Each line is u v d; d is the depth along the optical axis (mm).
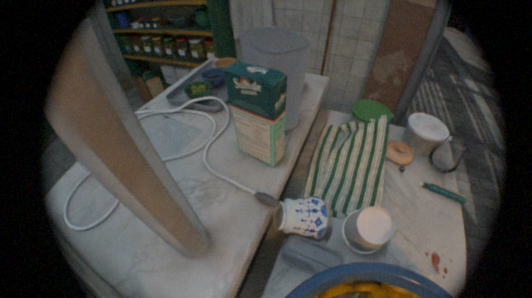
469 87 2545
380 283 292
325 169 531
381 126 539
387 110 593
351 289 301
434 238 404
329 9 1388
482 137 1819
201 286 256
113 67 2731
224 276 265
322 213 371
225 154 417
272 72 284
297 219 359
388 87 1480
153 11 1919
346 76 1695
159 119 500
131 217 321
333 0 1295
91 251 278
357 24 1387
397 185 501
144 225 313
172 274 264
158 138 452
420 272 359
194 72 625
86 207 330
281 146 377
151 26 1828
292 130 466
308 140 615
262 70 288
